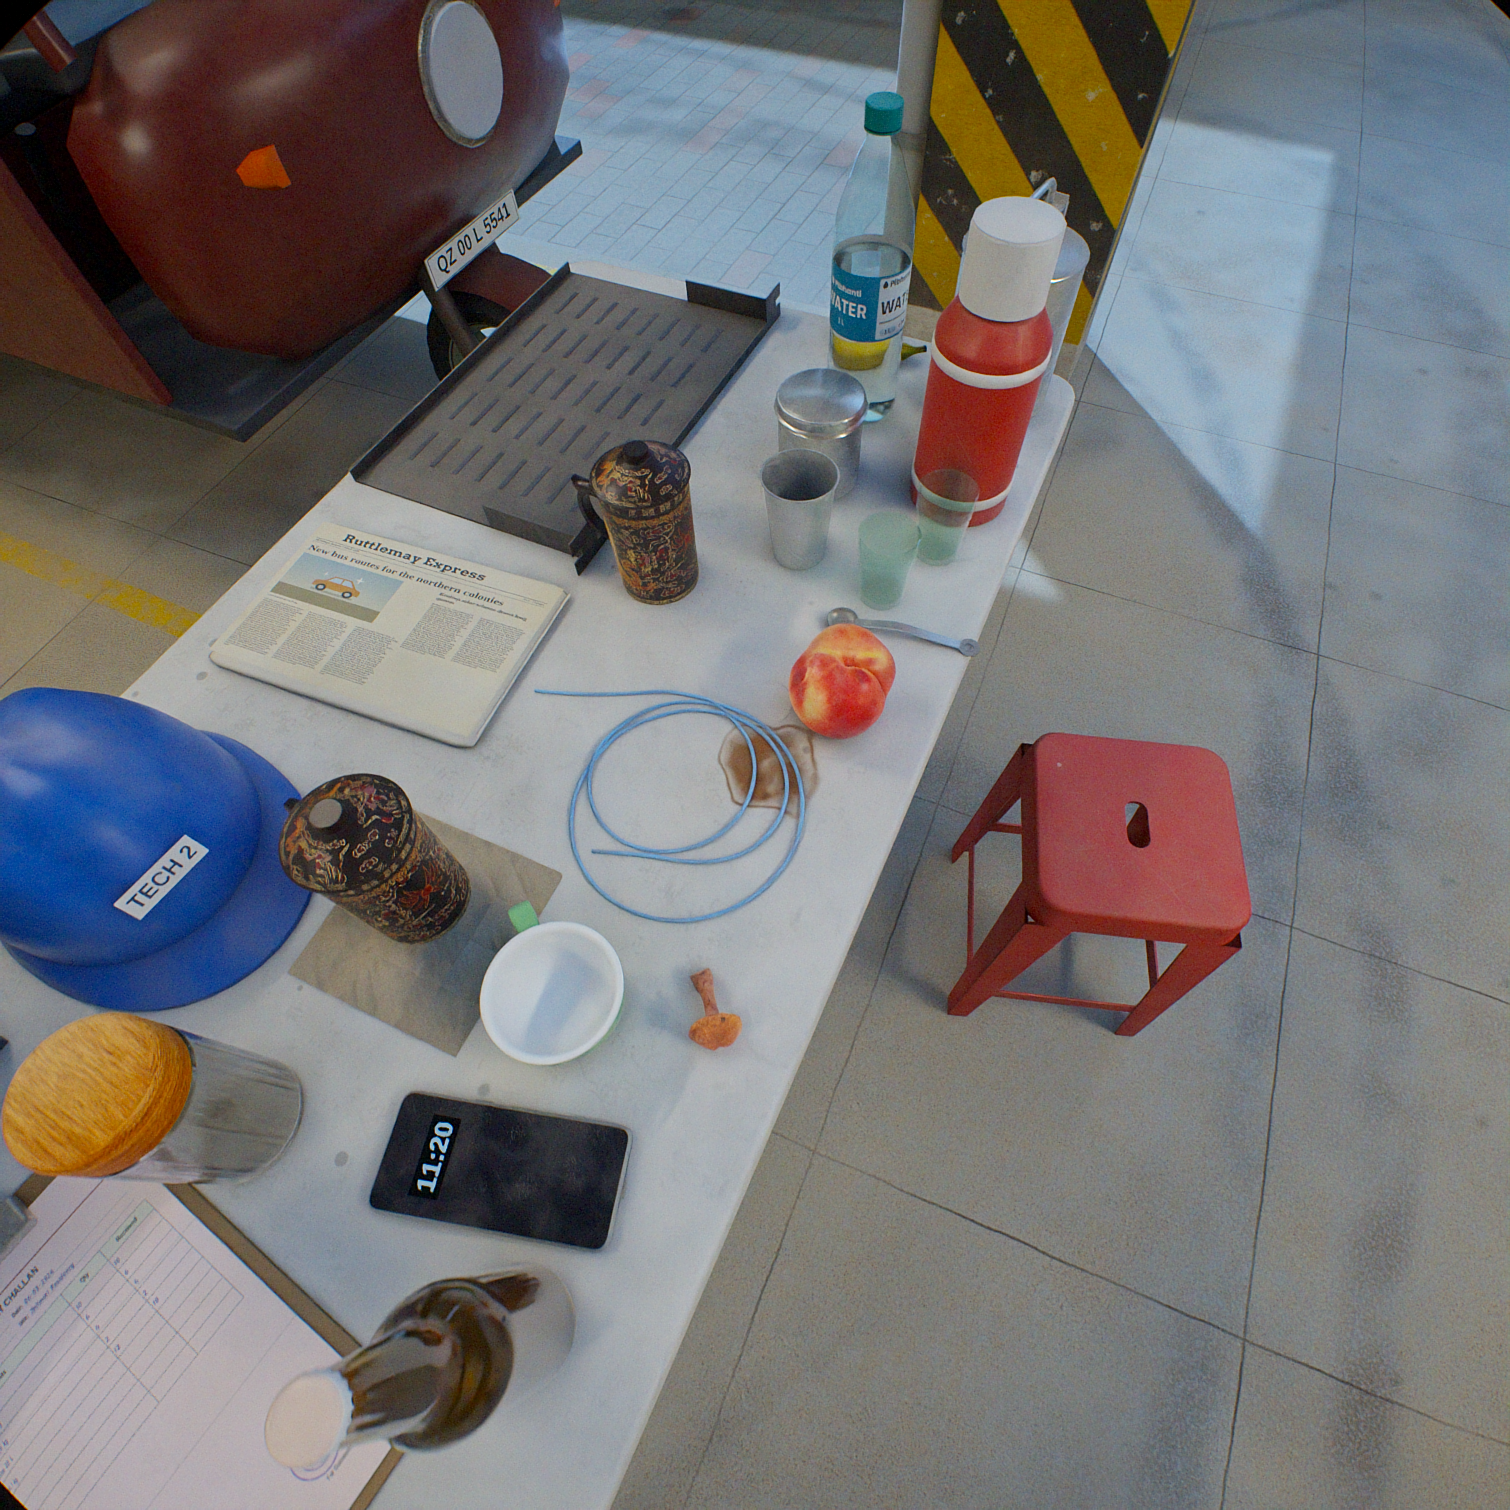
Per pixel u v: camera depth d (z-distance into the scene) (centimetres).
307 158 110.4
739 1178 51.8
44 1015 57.6
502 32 127.5
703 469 85.3
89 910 52.2
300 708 70.8
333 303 128.9
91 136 101.1
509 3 126.6
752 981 58.2
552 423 89.1
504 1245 50.1
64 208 134.4
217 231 110.9
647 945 59.7
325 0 104.4
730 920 60.5
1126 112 152.0
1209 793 97.8
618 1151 51.8
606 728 69.2
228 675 72.8
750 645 73.4
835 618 74.6
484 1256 49.8
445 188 130.0
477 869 62.7
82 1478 43.8
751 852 63.3
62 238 141.4
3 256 113.9
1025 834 99.2
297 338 131.7
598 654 73.2
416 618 74.2
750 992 57.8
